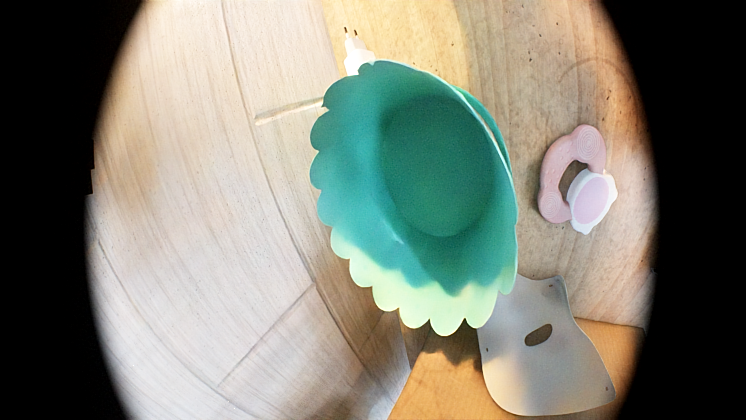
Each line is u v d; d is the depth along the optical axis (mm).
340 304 269
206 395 93
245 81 119
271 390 166
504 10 63
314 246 220
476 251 140
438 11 98
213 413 94
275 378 173
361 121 154
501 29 73
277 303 179
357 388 331
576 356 63
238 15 89
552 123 77
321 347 240
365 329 333
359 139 176
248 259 149
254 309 155
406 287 183
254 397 144
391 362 464
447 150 162
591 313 79
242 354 138
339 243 194
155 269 65
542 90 73
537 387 84
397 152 210
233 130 121
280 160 170
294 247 196
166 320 70
